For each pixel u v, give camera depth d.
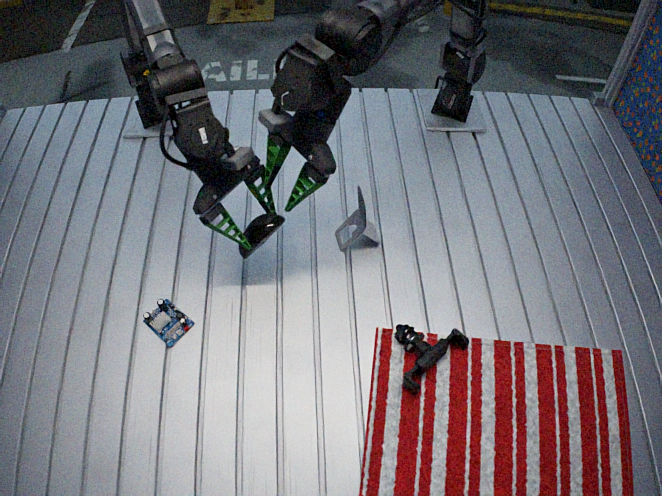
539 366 0.800
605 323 0.851
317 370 0.806
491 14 3.071
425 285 0.886
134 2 0.697
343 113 1.127
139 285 0.866
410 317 0.851
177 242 0.919
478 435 0.735
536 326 0.846
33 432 0.705
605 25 3.150
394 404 0.762
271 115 0.665
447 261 0.930
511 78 2.673
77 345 0.796
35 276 0.866
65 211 0.952
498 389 0.778
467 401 0.766
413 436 0.734
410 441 0.730
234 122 1.101
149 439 0.718
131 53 0.941
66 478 0.671
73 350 0.790
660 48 0.963
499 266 0.913
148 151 1.047
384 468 0.706
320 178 0.718
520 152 1.082
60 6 3.080
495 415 0.753
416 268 0.920
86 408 0.737
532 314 0.859
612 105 1.194
